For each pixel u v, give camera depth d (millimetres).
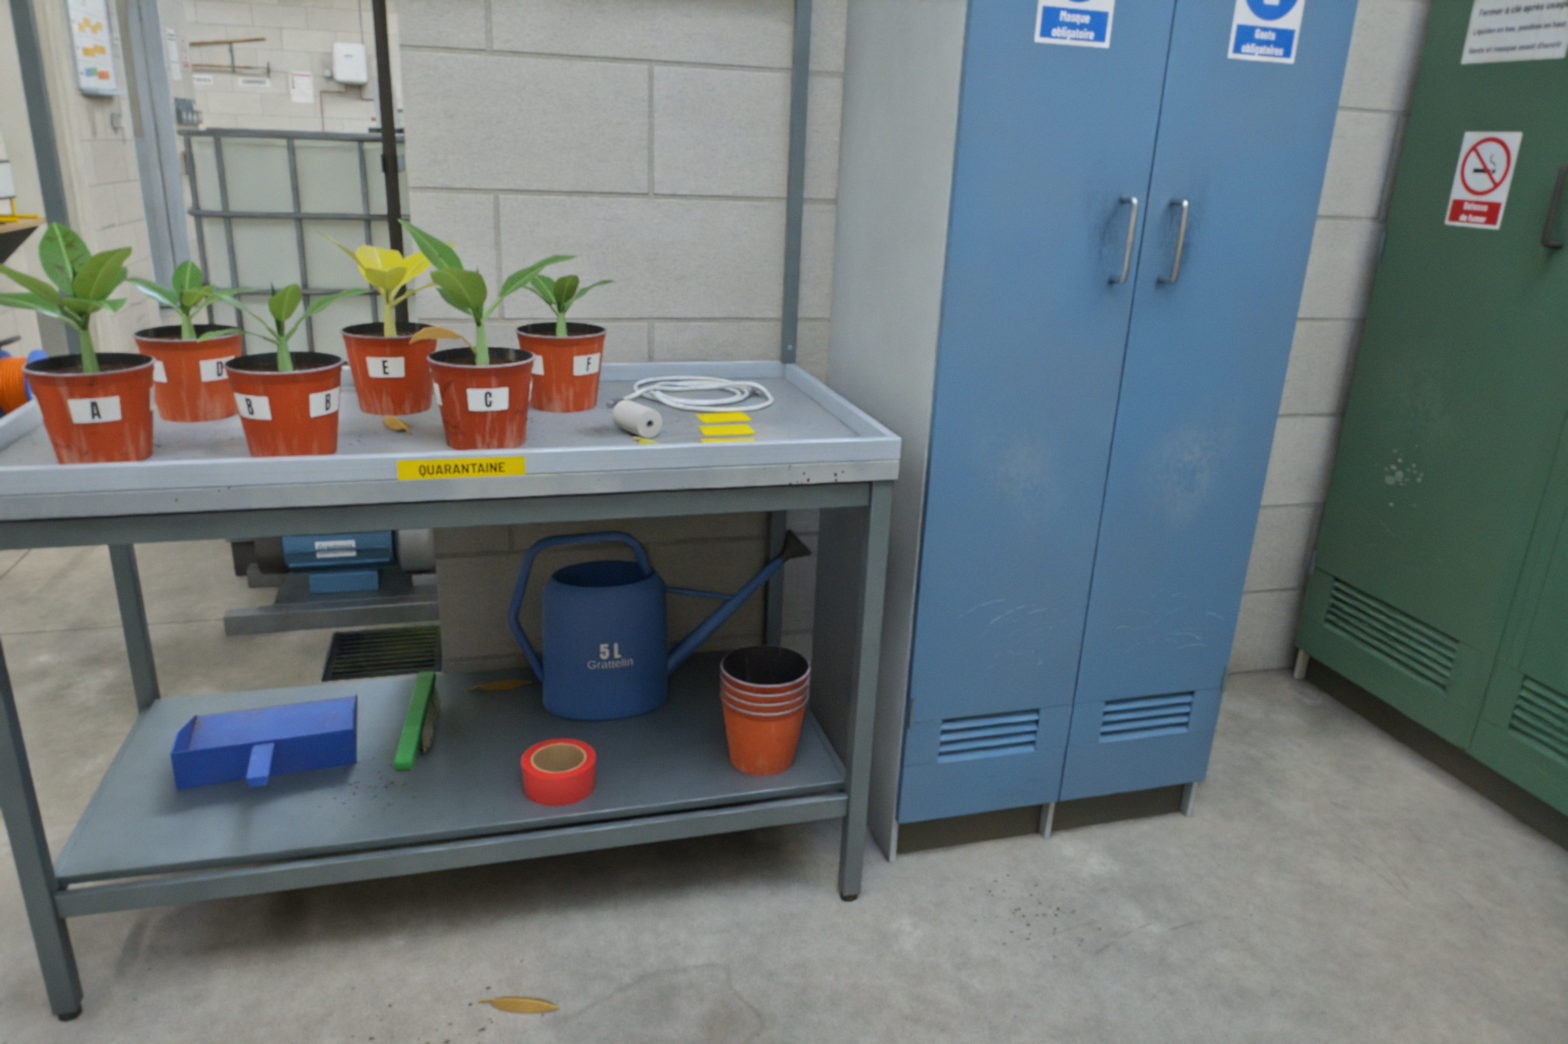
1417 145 2071
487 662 1985
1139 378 1586
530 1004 1451
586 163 1743
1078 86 1410
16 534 1189
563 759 1630
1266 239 1566
